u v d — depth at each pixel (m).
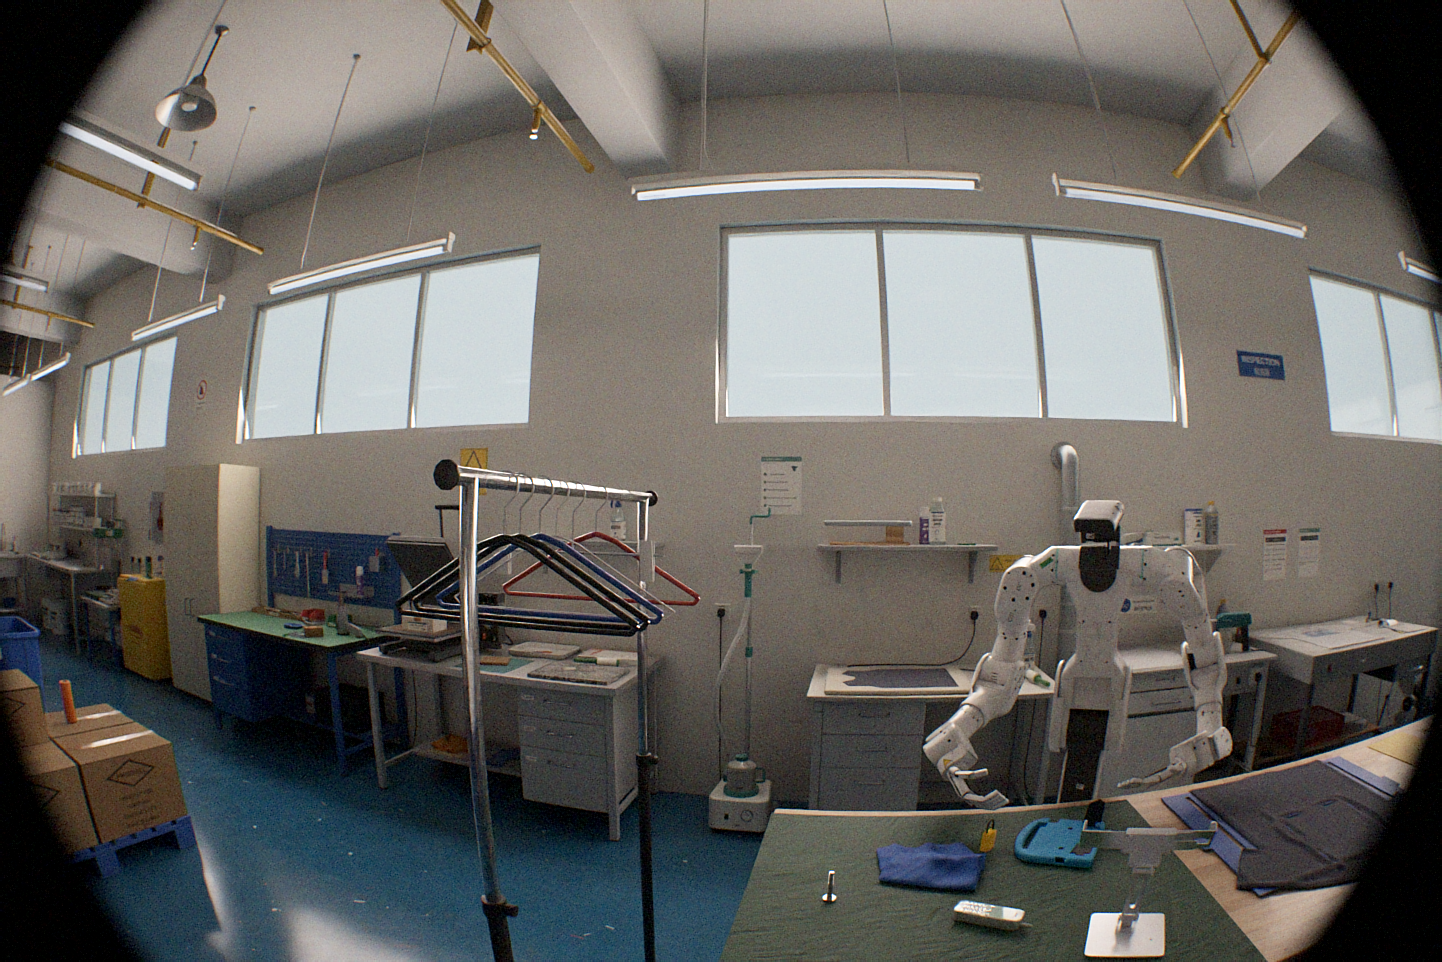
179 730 3.326
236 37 2.349
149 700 3.704
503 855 2.713
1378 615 2.786
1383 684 2.723
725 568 3.692
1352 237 2.891
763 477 3.672
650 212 3.874
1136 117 3.297
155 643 4.239
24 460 5.017
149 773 1.885
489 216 4.095
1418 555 2.696
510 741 3.897
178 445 4.698
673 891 2.515
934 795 3.407
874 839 1.395
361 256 2.742
